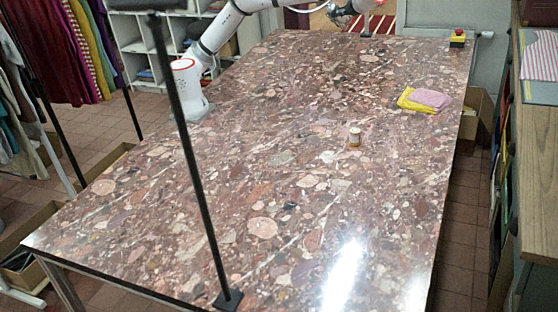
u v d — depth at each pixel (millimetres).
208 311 1038
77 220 1357
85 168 3214
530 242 1120
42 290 2290
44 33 1968
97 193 1463
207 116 1832
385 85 1902
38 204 2909
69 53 2022
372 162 1451
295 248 1169
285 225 1246
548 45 2082
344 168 1439
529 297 1201
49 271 1359
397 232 1180
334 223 1232
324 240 1183
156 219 1323
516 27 2330
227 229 1256
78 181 2644
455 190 2608
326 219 1249
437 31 3075
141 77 4175
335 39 2422
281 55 2308
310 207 1298
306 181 1403
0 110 1749
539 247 1104
